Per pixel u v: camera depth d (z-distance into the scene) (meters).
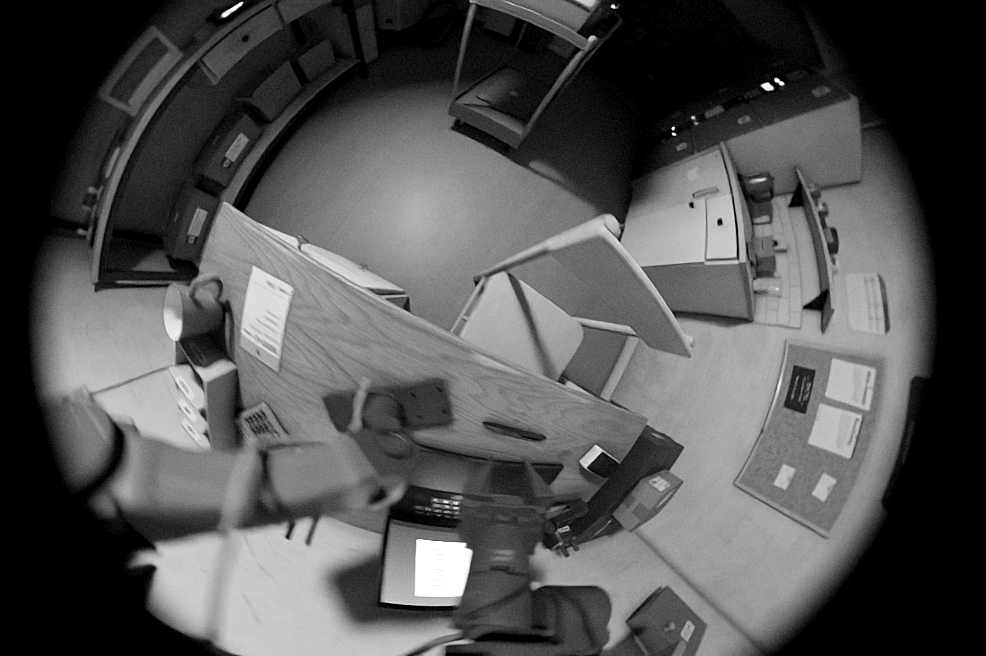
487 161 0.986
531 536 0.117
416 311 0.980
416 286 0.970
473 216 1.001
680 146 0.711
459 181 0.965
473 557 0.088
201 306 0.123
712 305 0.680
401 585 0.121
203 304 0.128
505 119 0.788
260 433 0.198
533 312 0.619
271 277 0.210
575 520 0.434
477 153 0.968
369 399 0.240
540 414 0.333
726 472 0.291
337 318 0.247
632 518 0.324
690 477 0.445
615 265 0.235
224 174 0.367
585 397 0.355
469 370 0.296
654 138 1.000
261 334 0.210
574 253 0.275
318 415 0.245
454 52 0.807
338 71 0.496
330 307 0.243
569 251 0.279
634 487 0.398
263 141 0.467
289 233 0.771
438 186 0.944
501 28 0.692
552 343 0.644
